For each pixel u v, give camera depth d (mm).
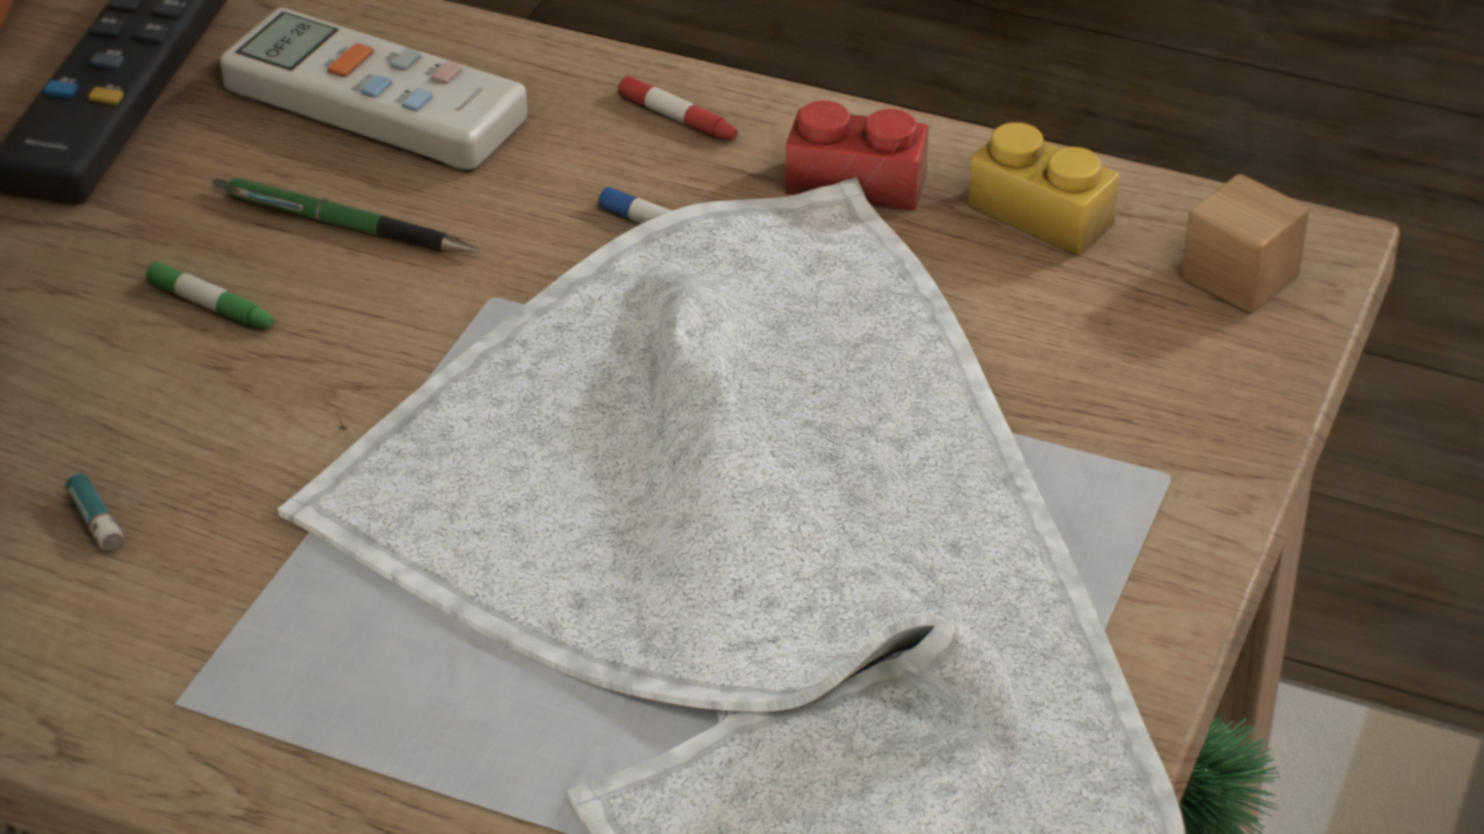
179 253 1394
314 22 1498
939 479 1264
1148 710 1169
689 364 1275
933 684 1129
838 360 1325
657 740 1158
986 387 1310
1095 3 2368
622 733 1161
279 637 1202
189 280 1362
